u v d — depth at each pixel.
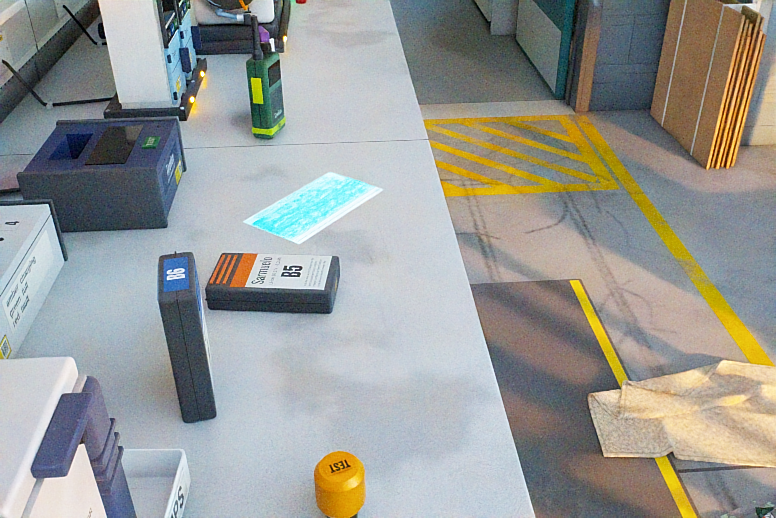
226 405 0.703
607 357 2.136
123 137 1.017
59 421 0.327
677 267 2.526
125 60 1.226
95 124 1.058
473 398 0.709
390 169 1.114
